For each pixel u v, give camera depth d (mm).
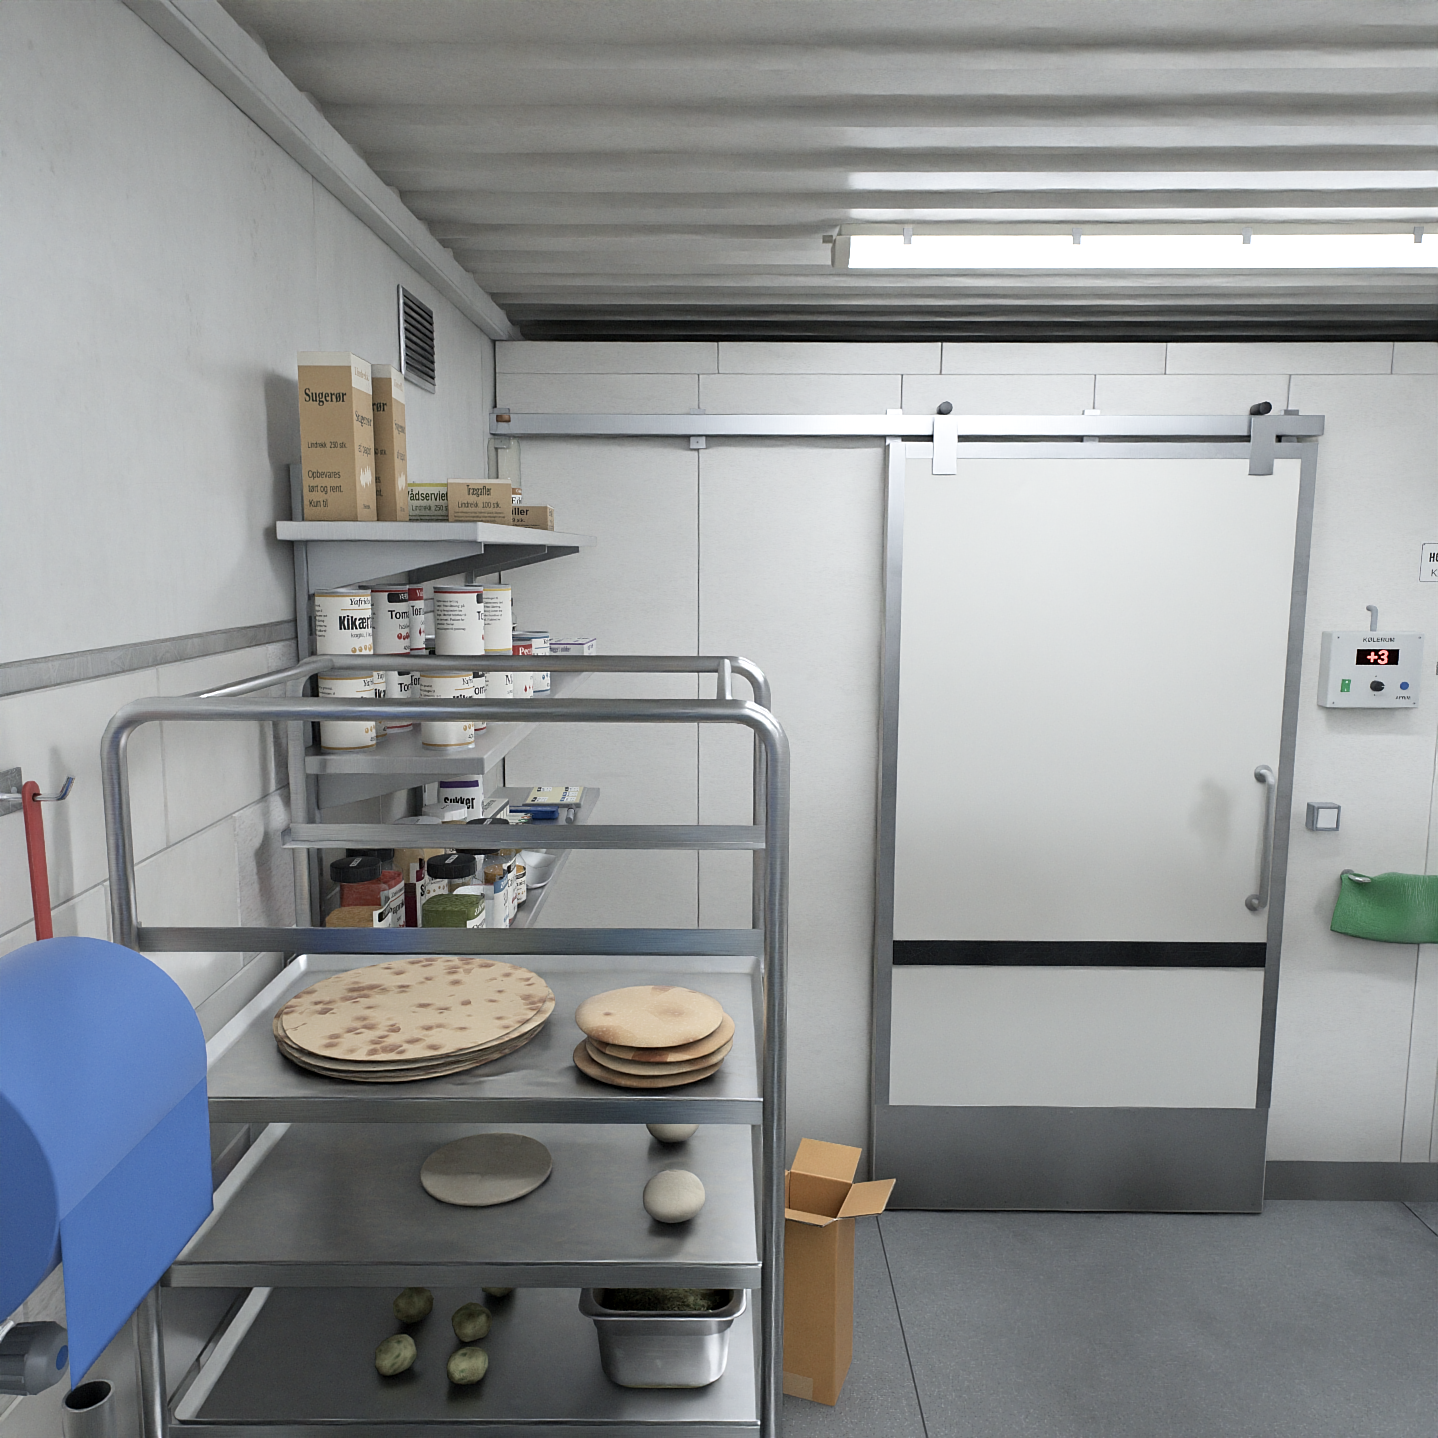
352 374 1512
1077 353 3022
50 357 1048
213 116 1379
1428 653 3126
